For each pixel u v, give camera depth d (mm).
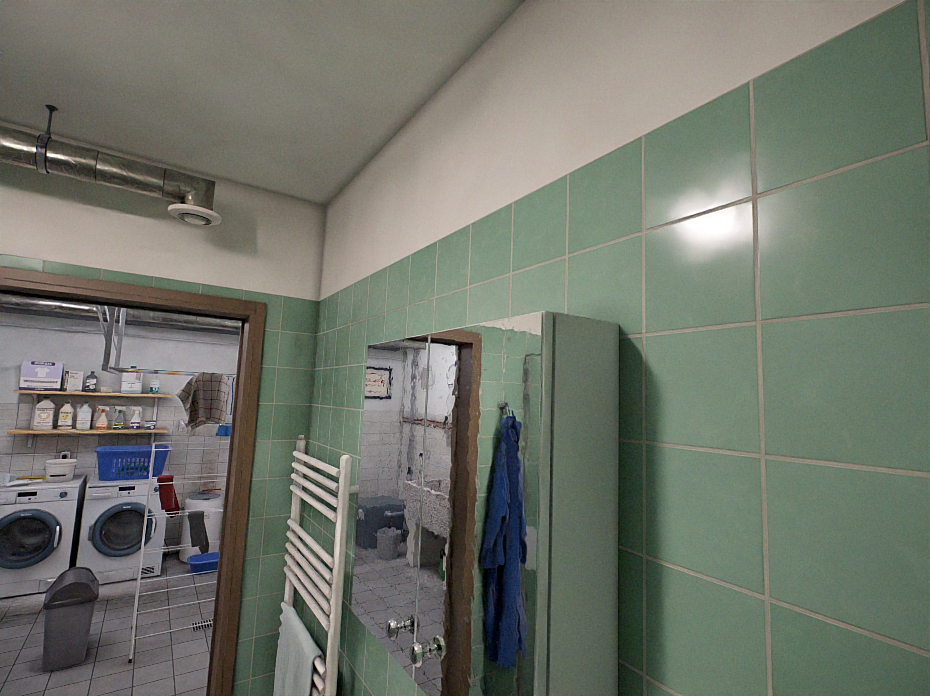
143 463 4231
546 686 567
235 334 5087
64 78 1268
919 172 426
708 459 561
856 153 468
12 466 4130
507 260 930
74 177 1425
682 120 634
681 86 640
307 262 2004
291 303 1954
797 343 495
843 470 452
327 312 1903
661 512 605
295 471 1747
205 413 2987
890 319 434
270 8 1009
